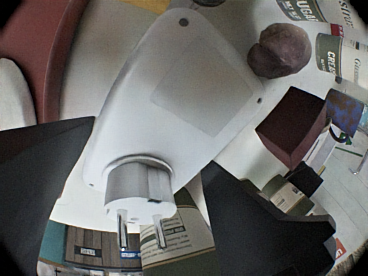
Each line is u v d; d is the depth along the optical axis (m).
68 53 0.051
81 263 0.612
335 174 0.847
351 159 0.682
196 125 0.060
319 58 0.105
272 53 0.068
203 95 0.051
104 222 0.147
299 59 0.059
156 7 0.051
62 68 0.050
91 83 0.069
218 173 0.072
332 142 0.519
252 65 0.083
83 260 0.662
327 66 0.101
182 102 0.051
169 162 0.070
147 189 0.053
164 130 0.057
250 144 0.147
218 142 0.070
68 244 0.698
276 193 0.199
